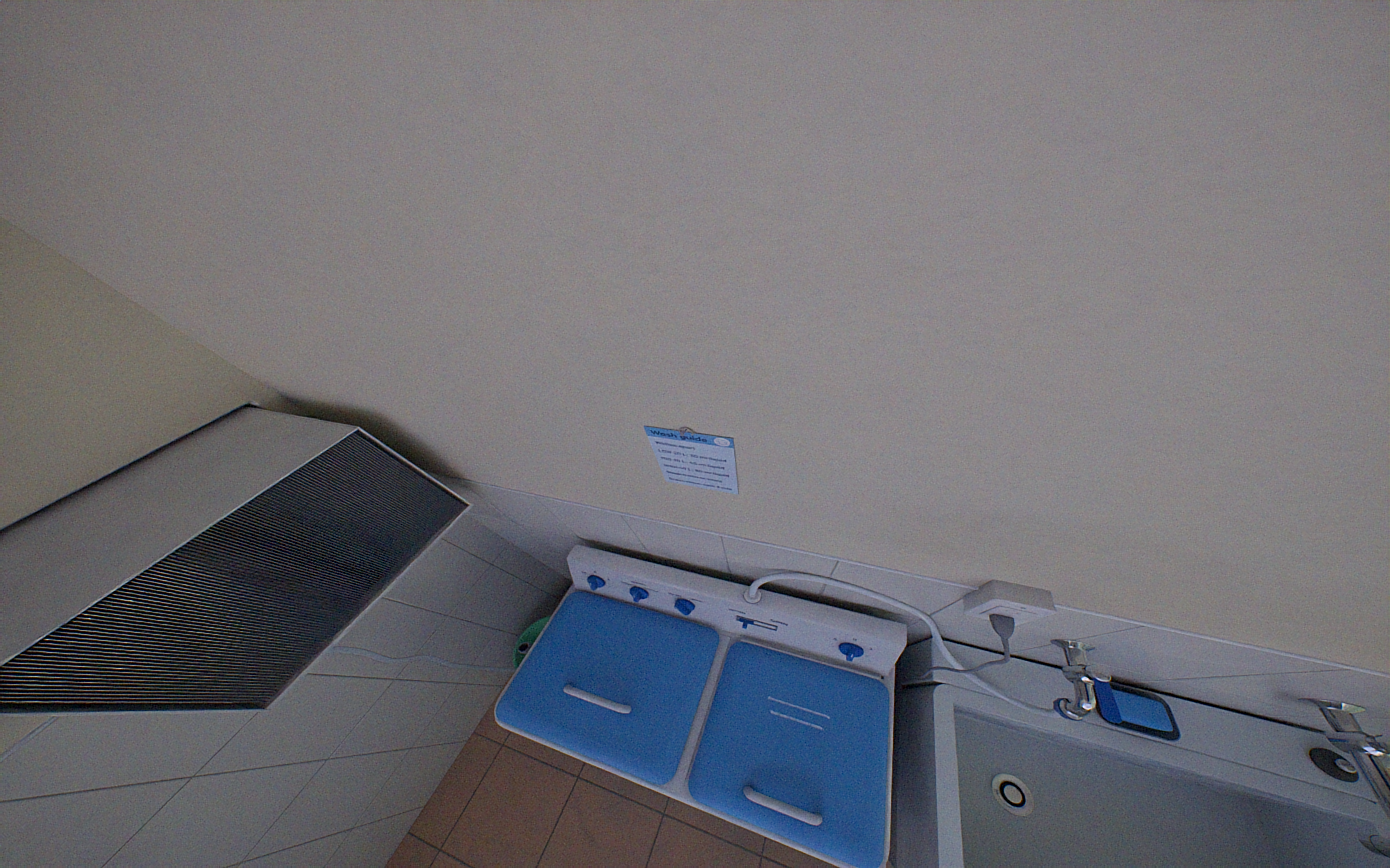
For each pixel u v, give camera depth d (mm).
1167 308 207
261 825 838
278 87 237
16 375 481
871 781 689
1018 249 203
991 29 146
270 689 585
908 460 376
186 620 483
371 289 379
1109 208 179
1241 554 359
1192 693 730
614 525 834
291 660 599
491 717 1434
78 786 595
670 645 886
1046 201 184
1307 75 135
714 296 278
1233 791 760
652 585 909
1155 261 192
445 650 1203
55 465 519
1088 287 209
